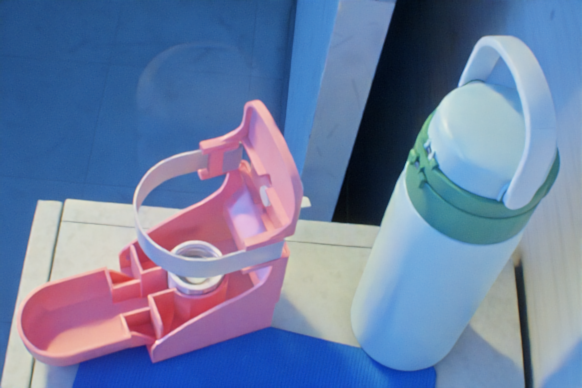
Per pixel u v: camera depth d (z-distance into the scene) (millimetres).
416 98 1030
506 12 694
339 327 557
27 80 1737
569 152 538
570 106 542
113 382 515
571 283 517
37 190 1606
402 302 476
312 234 591
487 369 554
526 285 597
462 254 425
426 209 416
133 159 1668
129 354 526
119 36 1827
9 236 1548
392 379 538
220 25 1877
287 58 1736
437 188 401
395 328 499
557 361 526
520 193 379
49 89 1732
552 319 542
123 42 1820
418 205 421
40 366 518
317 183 873
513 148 385
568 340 512
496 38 381
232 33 1869
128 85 1761
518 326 573
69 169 1639
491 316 575
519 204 387
